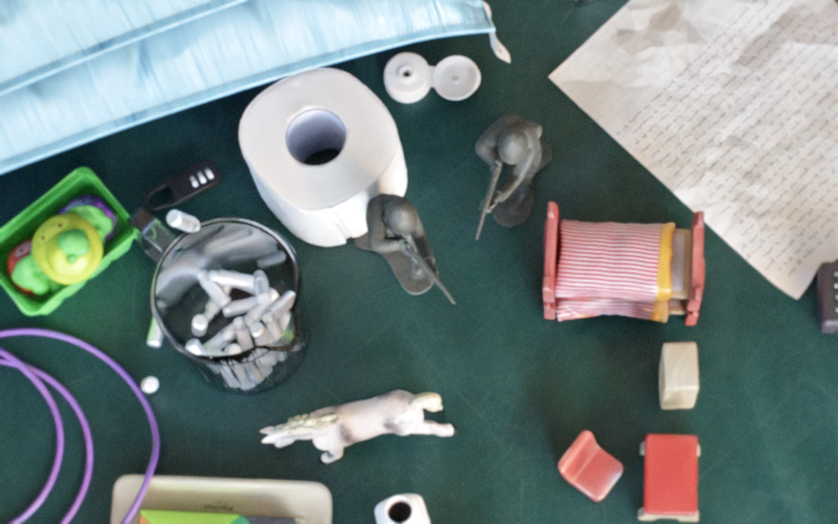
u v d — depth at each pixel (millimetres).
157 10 1594
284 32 1664
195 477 1768
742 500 1760
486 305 1816
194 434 1798
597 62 1869
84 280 1827
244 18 1651
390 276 1827
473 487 1776
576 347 1802
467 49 1879
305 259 1835
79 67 1649
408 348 1808
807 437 1772
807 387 1783
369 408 1716
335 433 1713
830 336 1792
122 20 1589
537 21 1883
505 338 1807
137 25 1602
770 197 1827
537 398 1792
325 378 1806
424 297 1820
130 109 1682
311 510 1767
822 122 1843
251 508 1769
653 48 1870
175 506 1773
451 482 1778
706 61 1864
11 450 1803
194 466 1791
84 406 1810
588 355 1799
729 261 1816
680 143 1844
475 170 1848
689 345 1721
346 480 1781
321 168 1757
